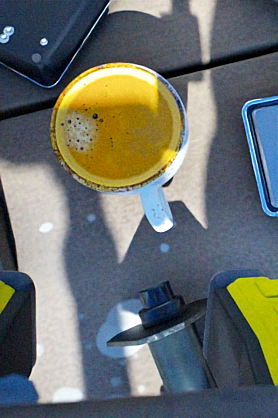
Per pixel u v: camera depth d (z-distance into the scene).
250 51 0.316
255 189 0.303
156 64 0.311
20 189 0.300
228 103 0.309
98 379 0.287
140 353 0.290
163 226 0.262
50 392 0.286
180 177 0.302
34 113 0.306
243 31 0.314
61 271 0.294
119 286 0.294
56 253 0.295
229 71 0.311
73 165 0.256
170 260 0.296
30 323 0.103
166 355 0.252
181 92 0.309
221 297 0.109
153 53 0.311
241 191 0.302
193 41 0.313
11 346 0.091
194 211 0.300
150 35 0.313
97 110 0.261
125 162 0.258
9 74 0.308
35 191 0.300
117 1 0.315
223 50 0.313
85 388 0.287
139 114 0.261
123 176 0.257
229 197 0.302
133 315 0.292
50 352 0.289
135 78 0.263
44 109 0.307
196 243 0.298
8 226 0.297
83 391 0.287
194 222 0.299
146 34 0.313
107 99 0.261
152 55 0.311
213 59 0.314
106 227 0.298
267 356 0.090
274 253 0.298
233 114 0.308
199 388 0.253
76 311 0.292
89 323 0.291
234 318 0.101
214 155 0.304
